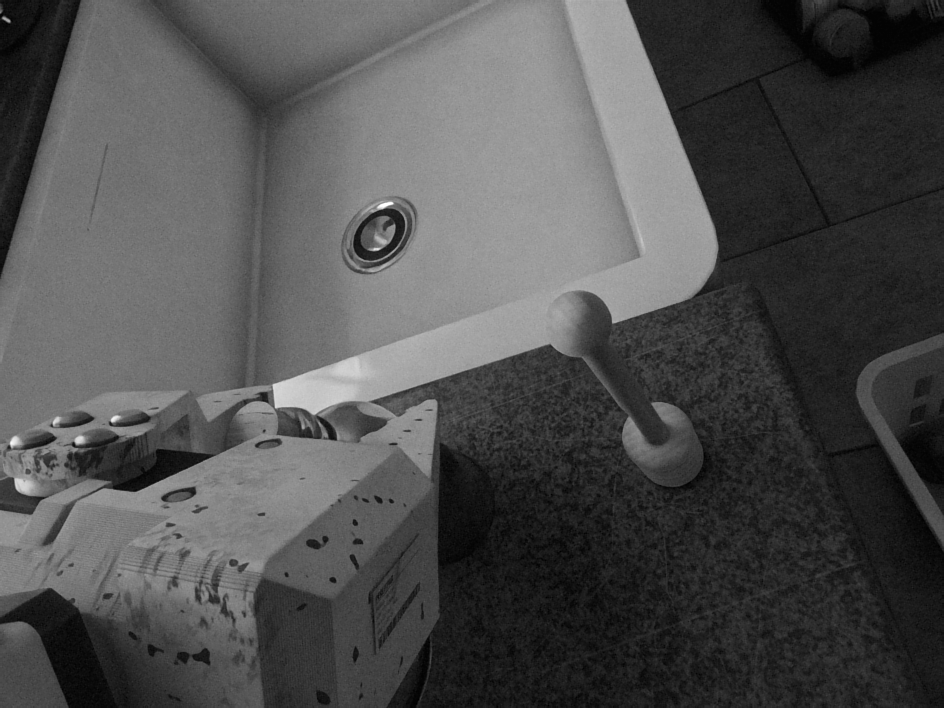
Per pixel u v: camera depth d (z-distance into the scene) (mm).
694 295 235
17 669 52
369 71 754
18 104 542
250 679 70
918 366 788
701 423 202
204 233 636
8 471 95
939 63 1181
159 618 72
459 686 200
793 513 181
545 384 230
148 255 559
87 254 501
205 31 706
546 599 200
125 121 584
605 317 111
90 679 70
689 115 1366
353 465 96
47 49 569
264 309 661
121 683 76
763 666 170
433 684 203
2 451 96
